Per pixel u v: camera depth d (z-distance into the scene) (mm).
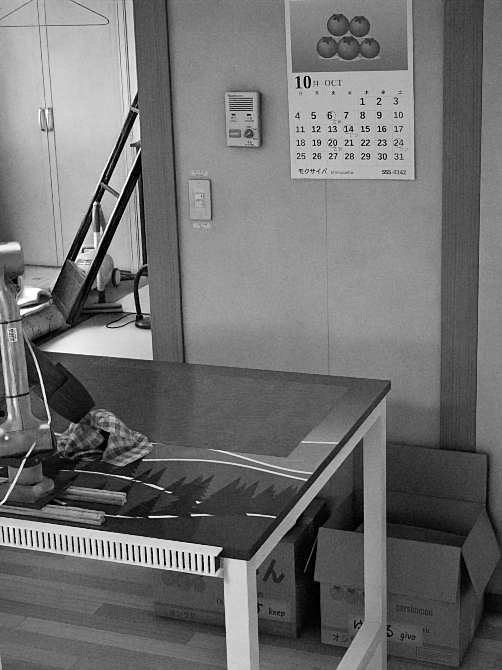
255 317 3799
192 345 3904
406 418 3707
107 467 2657
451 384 3614
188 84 3672
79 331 6830
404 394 3689
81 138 7971
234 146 3673
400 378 3680
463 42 3339
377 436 3136
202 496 2496
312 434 2803
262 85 3590
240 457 2686
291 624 3644
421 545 3410
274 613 3653
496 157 3390
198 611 3745
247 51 3579
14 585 4025
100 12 7688
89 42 7769
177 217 3801
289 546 3573
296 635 3650
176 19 3631
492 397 3579
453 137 3418
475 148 3404
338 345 3724
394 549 3437
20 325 2434
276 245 3709
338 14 3452
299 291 3722
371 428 3136
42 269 8274
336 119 3534
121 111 7813
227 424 2879
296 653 3572
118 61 7728
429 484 3688
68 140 8009
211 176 3725
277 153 3630
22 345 2437
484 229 3455
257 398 3045
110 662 3559
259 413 2943
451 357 3591
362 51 3455
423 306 3594
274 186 3661
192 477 2590
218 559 2278
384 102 3471
